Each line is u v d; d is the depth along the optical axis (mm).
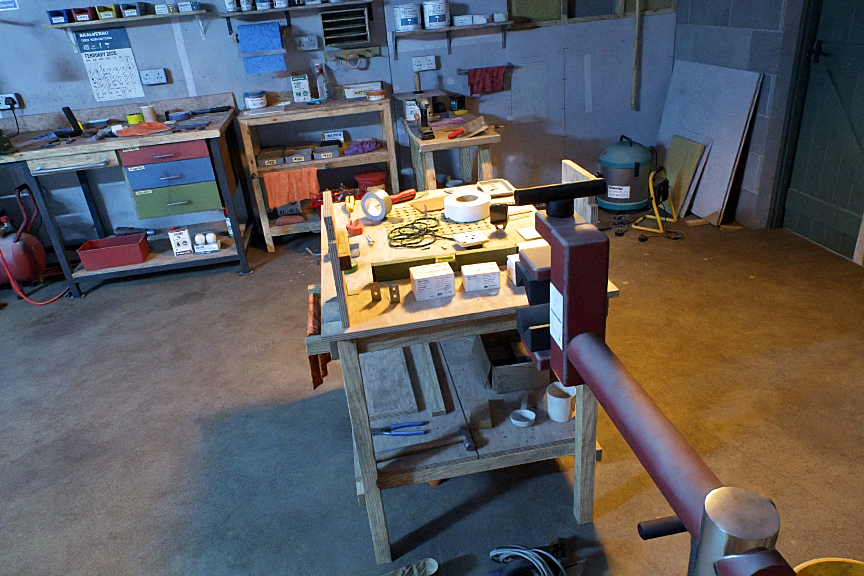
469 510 1923
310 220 4077
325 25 3880
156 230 4212
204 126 3479
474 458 1717
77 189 4085
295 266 3825
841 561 1367
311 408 2478
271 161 3841
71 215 4150
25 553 1925
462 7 3917
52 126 3880
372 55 4006
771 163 3539
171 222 4279
